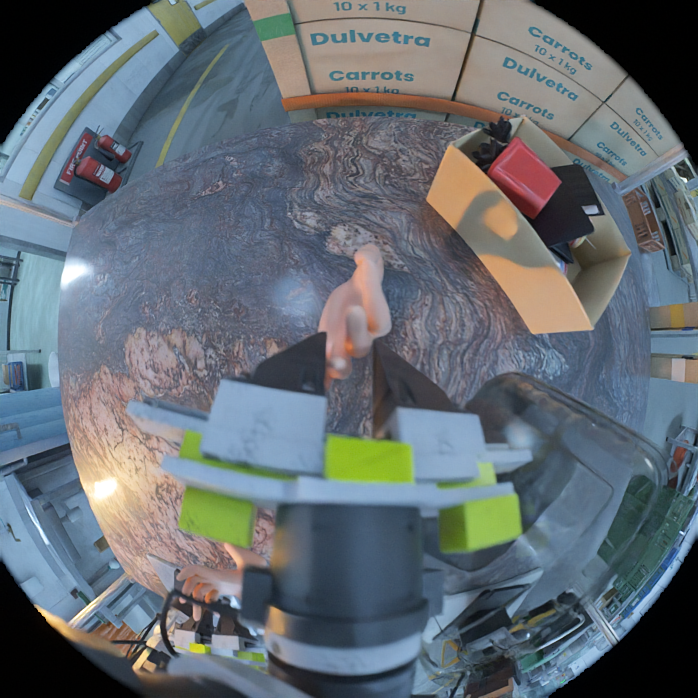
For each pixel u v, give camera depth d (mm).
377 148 275
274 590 58
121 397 316
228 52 1083
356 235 281
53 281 1275
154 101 1155
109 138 804
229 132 1095
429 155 270
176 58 973
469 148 189
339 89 284
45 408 590
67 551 421
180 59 1046
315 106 318
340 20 119
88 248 320
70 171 669
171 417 90
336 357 139
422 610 50
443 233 273
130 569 348
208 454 78
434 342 278
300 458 83
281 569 61
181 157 298
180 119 1125
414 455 92
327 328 197
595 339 257
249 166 289
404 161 273
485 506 78
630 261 240
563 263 210
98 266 317
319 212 284
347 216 281
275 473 86
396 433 102
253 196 289
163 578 318
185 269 299
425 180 272
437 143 268
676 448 687
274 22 107
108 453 325
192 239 298
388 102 306
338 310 202
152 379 308
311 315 288
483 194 184
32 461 581
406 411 105
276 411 94
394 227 278
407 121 270
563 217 168
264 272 291
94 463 333
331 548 61
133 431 315
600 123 142
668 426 856
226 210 293
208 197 295
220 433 82
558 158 164
